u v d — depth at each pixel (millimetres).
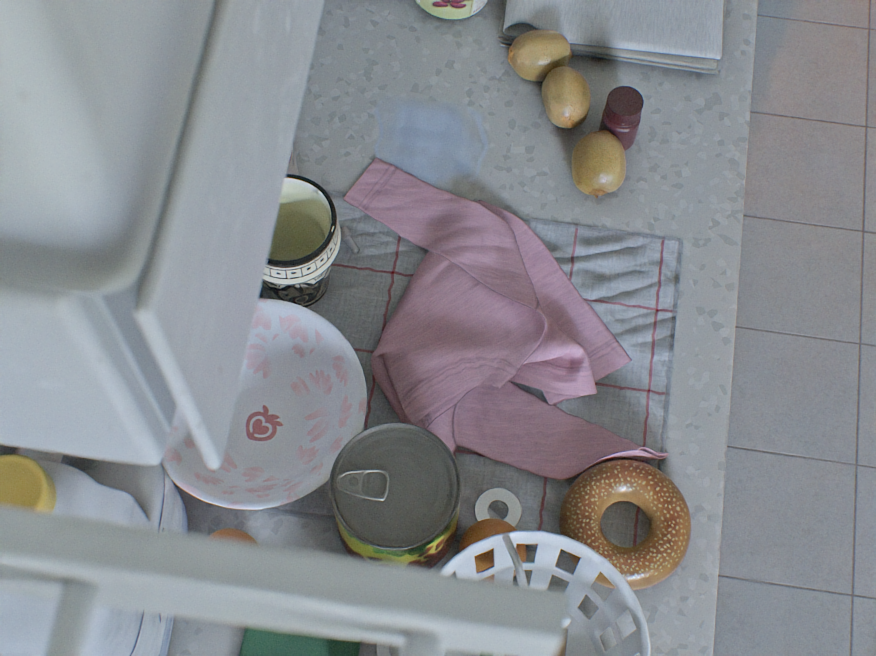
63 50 285
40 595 332
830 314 2157
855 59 2348
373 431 1026
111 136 324
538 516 1097
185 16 375
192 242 419
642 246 1194
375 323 1164
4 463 831
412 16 1291
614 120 1185
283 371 1126
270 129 516
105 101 316
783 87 2325
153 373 473
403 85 1260
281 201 1113
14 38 267
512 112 1249
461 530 1093
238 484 1073
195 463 1073
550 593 296
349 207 1208
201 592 299
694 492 1106
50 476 861
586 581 1009
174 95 375
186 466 1059
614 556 1051
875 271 2187
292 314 1099
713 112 1249
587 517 1062
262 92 492
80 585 305
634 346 1156
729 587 1984
